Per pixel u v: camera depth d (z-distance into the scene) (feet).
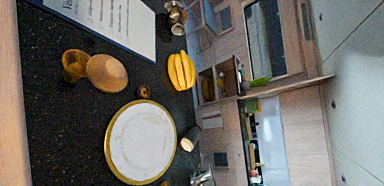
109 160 1.091
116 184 1.167
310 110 5.120
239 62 6.744
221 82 6.697
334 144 4.595
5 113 0.519
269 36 12.646
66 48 0.972
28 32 0.817
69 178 0.911
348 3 2.774
